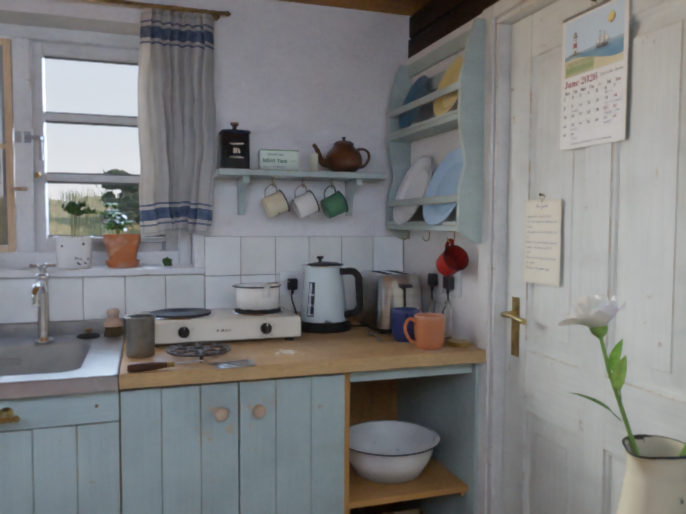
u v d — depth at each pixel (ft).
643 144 4.082
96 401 4.775
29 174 6.651
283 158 6.710
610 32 4.316
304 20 7.043
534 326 5.302
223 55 6.786
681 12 3.813
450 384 6.271
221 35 6.769
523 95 5.339
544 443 5.139
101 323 6.485
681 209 3.820
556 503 5.001
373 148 7.382
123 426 4.847
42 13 6.215
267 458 5.219
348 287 7.346
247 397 5.138
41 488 4.688
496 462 5.712
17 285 6.252
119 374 4.741
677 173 3.831
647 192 4.055
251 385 5.143
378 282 6.510
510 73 5.538
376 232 7.448
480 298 5.765
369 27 7.280
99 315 6.505
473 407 5.838
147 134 6.360
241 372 4.996
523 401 5.401
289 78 7.024
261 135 6.961
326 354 5.467
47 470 4.694
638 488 2.553
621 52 4.219
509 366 5.601
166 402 4.938
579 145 4.632
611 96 4.312
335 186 7.261
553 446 5.027
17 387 4.495
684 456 2.483
